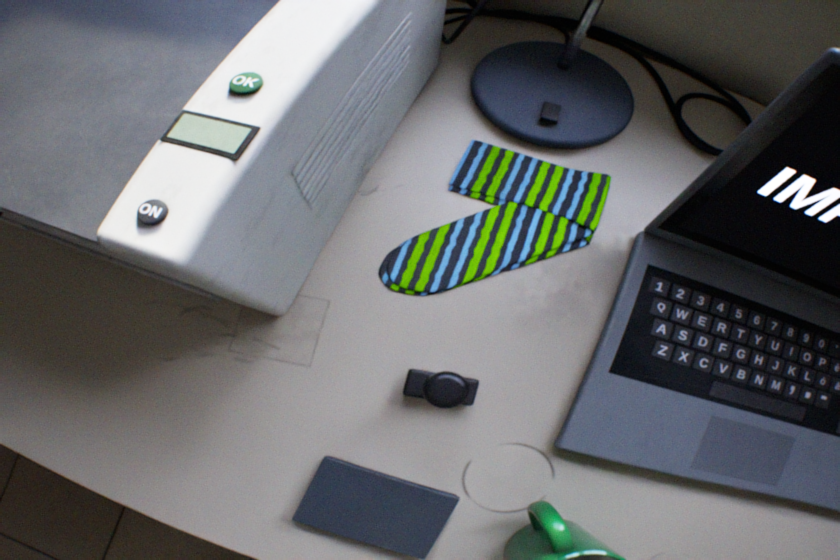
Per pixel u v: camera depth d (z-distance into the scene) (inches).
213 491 15.76
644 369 16.05
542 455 16.20
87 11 10.79
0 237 17.19
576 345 16.87
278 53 8.90
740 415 15.81
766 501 15.91
